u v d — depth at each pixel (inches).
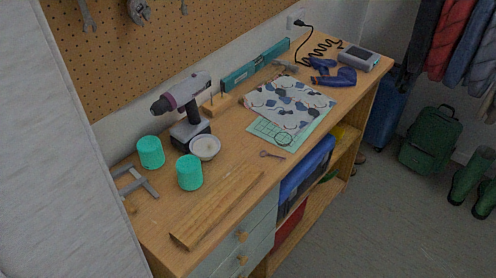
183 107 40.11
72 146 13.71
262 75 54.48
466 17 51.75
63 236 15.49
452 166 87.69
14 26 10.28
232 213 37.29
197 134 43.10
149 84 40.06
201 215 36.19
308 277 68.47
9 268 14.06
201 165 41.93
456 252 71.87
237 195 37.89
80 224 15.95
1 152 11.68
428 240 73.76
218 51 48.17
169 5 37.19
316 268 69.71
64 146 13.43
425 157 80.75
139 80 38.68
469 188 74.99
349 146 66.25
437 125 78.23
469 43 53.60
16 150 12.04
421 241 73.61
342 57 55.86
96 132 38.55
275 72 53.51
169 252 34.28
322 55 58.00
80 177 14.72
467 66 59.04
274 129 45.95
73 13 29.88
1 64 10.47
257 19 50.15
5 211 12.77
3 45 10.29
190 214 36.28
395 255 71.50
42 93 11.83
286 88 51.77
